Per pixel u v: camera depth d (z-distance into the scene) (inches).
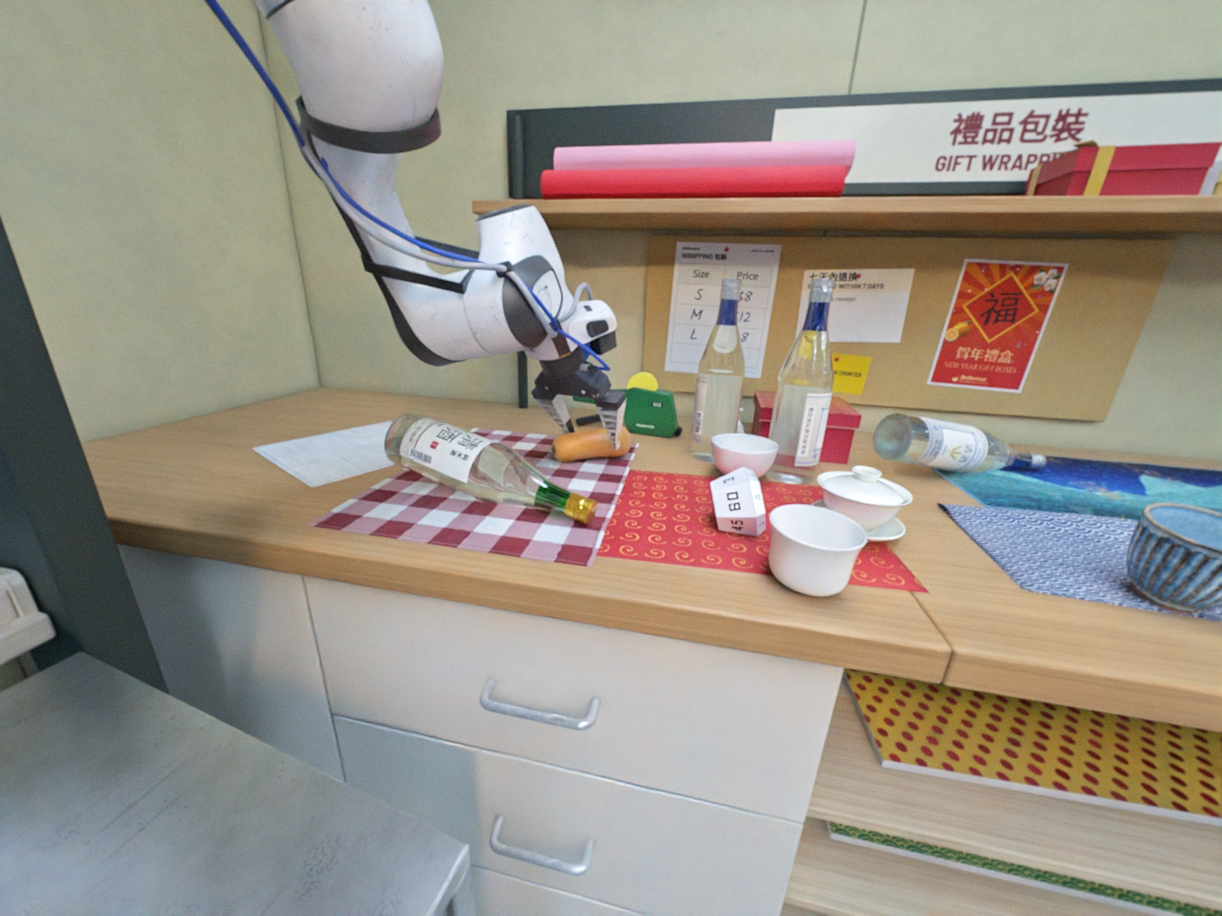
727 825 19.69
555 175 30.77
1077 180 26.06
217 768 11.38
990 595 16.97
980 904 21.81
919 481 27.87
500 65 35.87
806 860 23.31
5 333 14.41
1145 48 28.35
